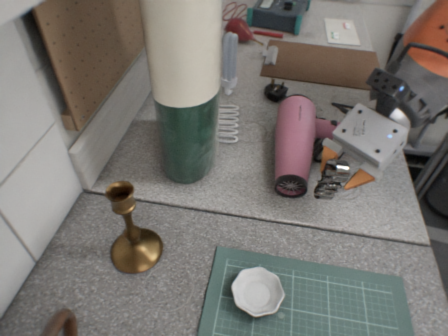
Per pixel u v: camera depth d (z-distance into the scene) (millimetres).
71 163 551
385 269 508
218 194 605
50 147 490
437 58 462
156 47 434
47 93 476
